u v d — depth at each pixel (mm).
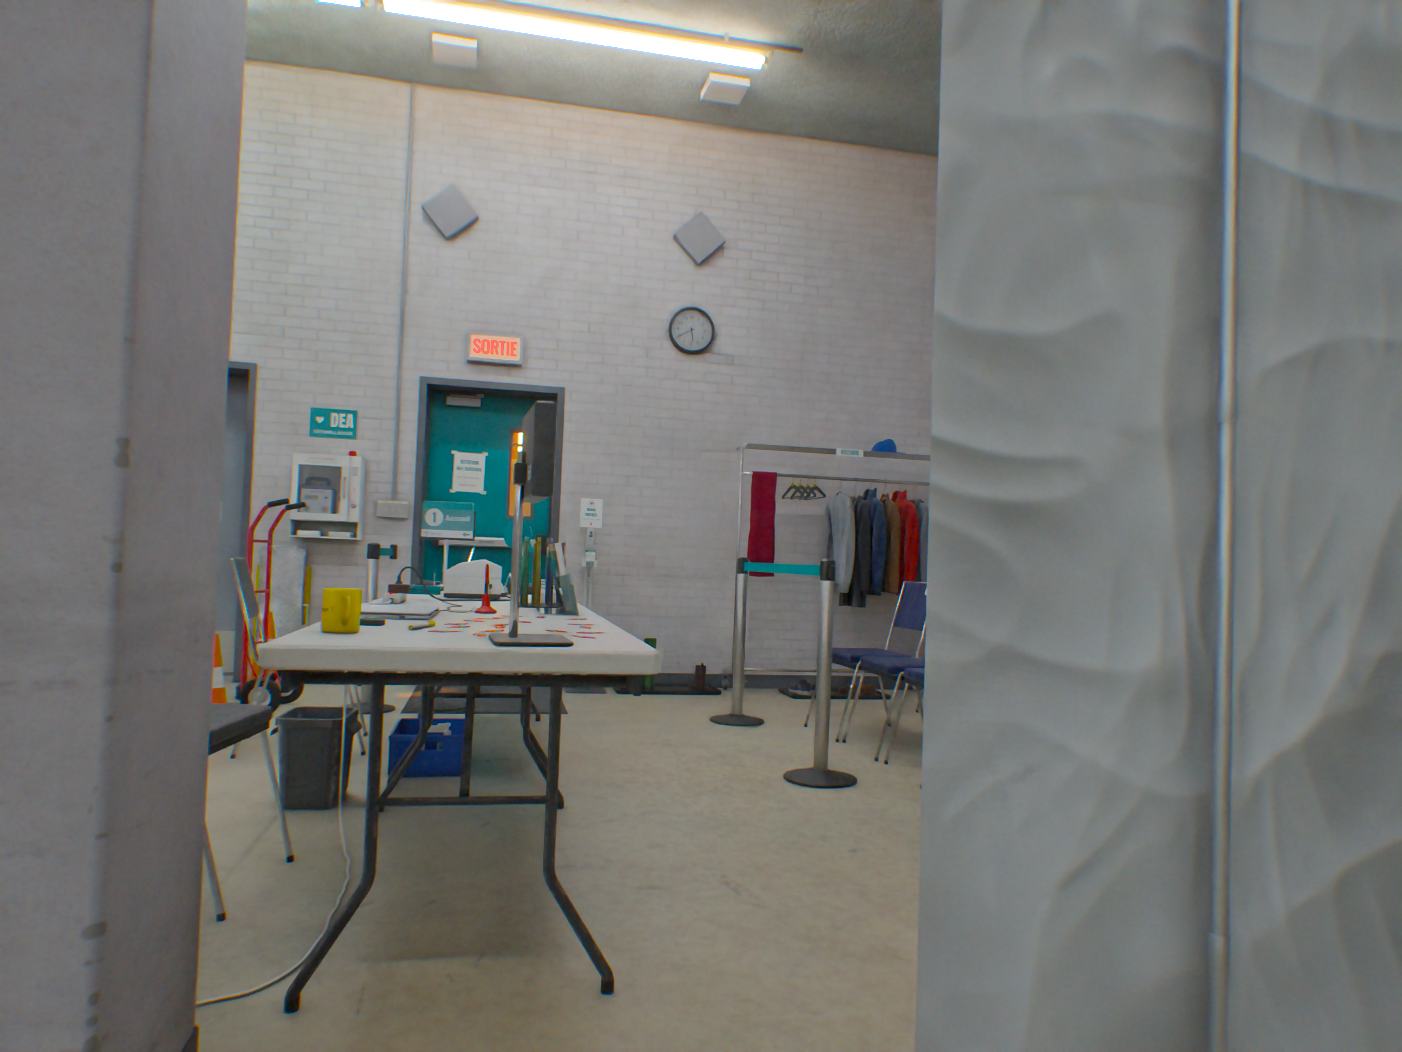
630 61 6196
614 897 2583
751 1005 1984
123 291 1199
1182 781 932
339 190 6478
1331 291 988
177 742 1446
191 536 1469
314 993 1960
